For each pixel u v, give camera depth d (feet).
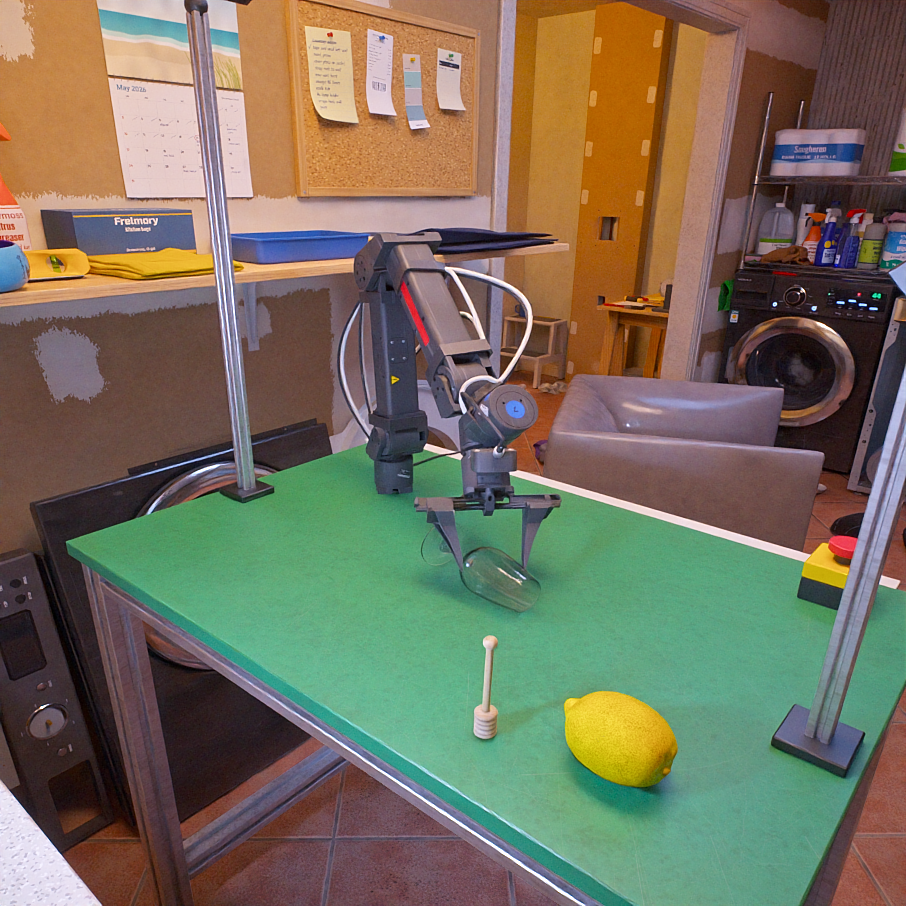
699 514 6.532
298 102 5.267
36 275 3.591
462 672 2.436
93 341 4.718
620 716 1.922
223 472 5.271
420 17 5.859
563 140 15.681
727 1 9.387
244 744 5.575
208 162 3.138
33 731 4.753
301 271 4.382
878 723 2.229
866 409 11.360
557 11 14.608
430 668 2.454
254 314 5.476
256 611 2.766
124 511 4.855
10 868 1.737
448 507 2.786
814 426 11.741
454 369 2.959
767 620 2.751
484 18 6.443
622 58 14.044
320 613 2.759
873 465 10.743
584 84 15.021
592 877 1.724
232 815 4.465
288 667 2.450
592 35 14.618
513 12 6.619
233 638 2.601
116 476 5.094
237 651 2.535
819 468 6.157
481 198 7.068
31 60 4.042
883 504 1.816
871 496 1.814
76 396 4.736
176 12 4.519
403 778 2.209
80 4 4.140
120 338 4.843
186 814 5.250
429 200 6.566
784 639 2.637
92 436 4.888
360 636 2.622
